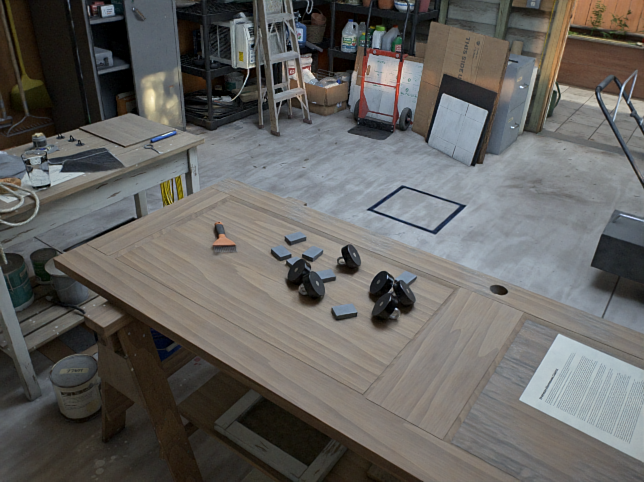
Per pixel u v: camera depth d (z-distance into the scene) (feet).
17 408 6.754
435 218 11.461
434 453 3.614
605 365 4.442
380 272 5.142
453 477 3.464
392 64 16.147
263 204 6.532
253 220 6.257
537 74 15.886
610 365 4.444
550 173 13.762
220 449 6.384
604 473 3.566
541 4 14.793
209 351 4.353
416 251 5.770
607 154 15.080
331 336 4.617
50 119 12.611
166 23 13.499
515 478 3.502
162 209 6.323
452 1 16.453
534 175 13.610
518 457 3.650
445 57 14.336
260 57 14.992
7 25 11.177
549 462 3.625
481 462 3.568
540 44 15.506
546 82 15.557
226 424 5.547
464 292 5.179
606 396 4.150
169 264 5.429
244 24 14.280
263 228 6.112
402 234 10.835
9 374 7.230
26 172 6.529
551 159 14.574
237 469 6.165
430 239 10.714
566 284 9.583
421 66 15.678
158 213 6.238
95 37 13.575
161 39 13.538
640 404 4.092
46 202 6.033
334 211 11.538
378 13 15.903
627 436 3.829
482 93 13.430
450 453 3.619
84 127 7.810
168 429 5.462
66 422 6.610
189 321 4.654
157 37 13.422
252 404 5.802
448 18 16.730
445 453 3.618
